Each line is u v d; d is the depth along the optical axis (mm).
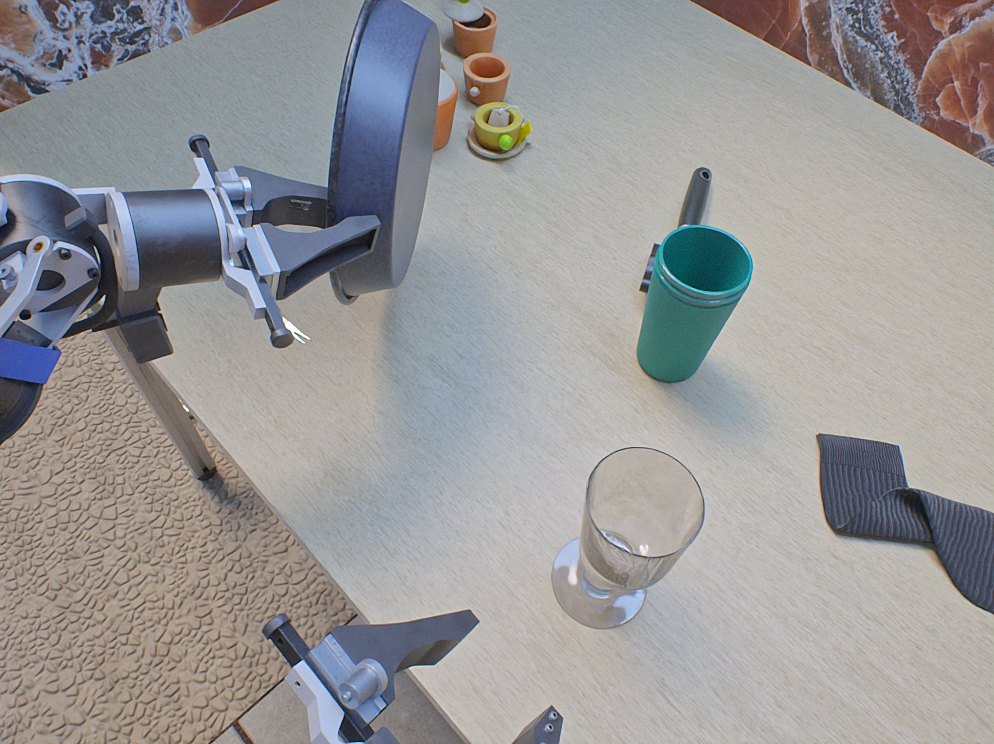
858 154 882
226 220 449
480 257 758
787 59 985
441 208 795
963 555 591
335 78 912
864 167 869
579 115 896
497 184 821
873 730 525
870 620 569
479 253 761
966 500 631
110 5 856
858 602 576
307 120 865
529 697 526
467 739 512
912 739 523
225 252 441
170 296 710
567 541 592
